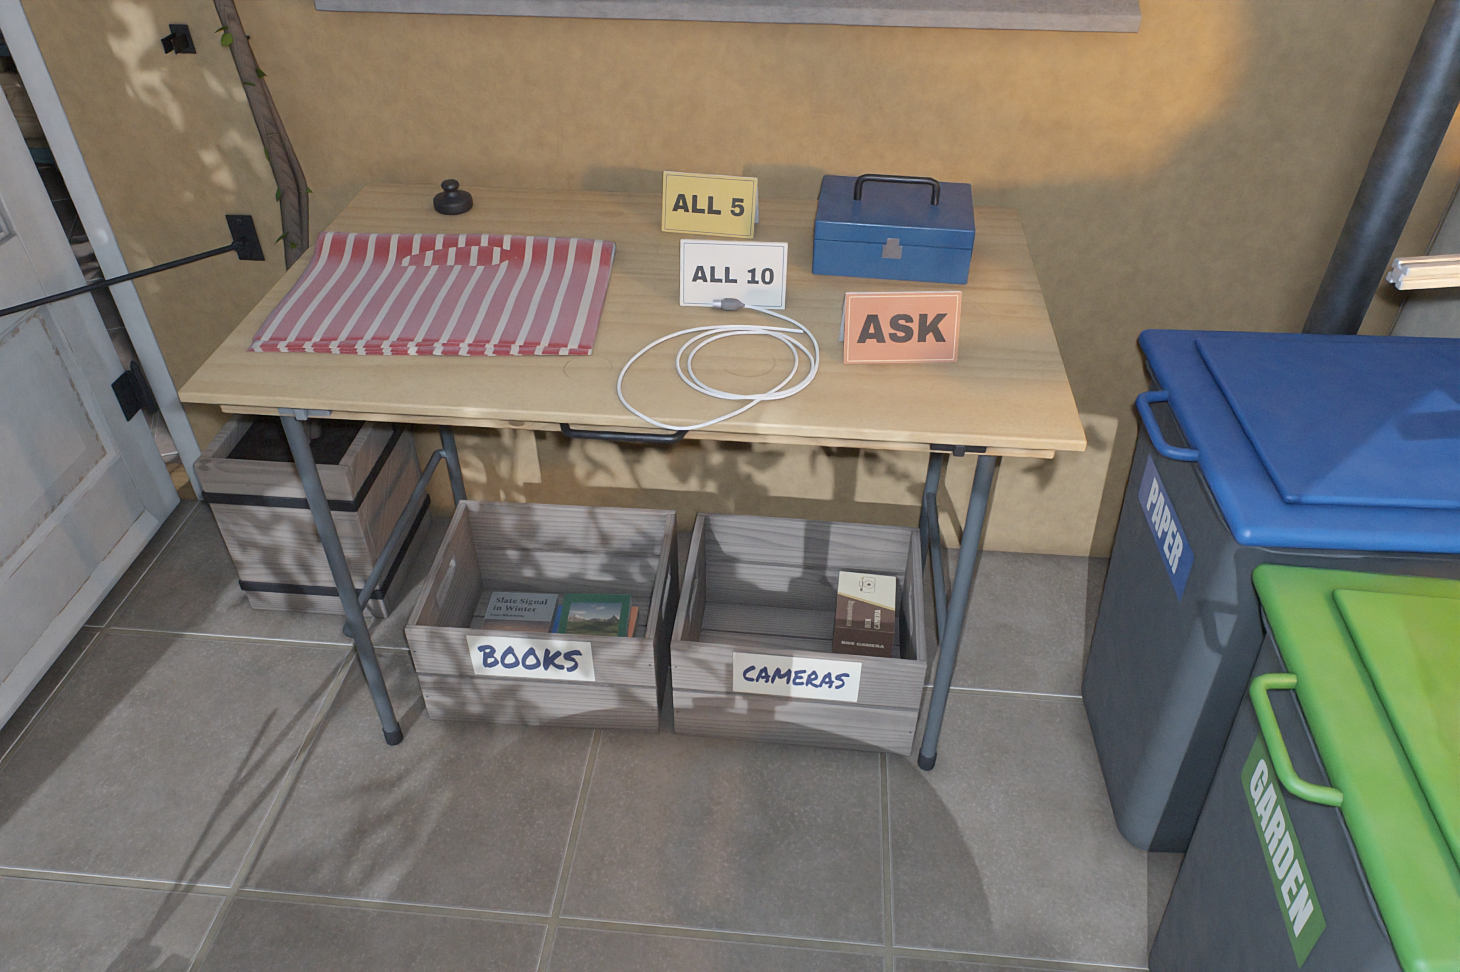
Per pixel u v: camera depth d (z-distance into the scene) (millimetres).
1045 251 1576
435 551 1959
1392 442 1129
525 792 1546
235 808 1523
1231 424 1176
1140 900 1414
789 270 1354
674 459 1895
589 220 1472
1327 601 956
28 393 1639
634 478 1932
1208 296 1598
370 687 1532
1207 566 1158
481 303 1272
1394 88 1386
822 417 1094
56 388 1699
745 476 1905
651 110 1495
